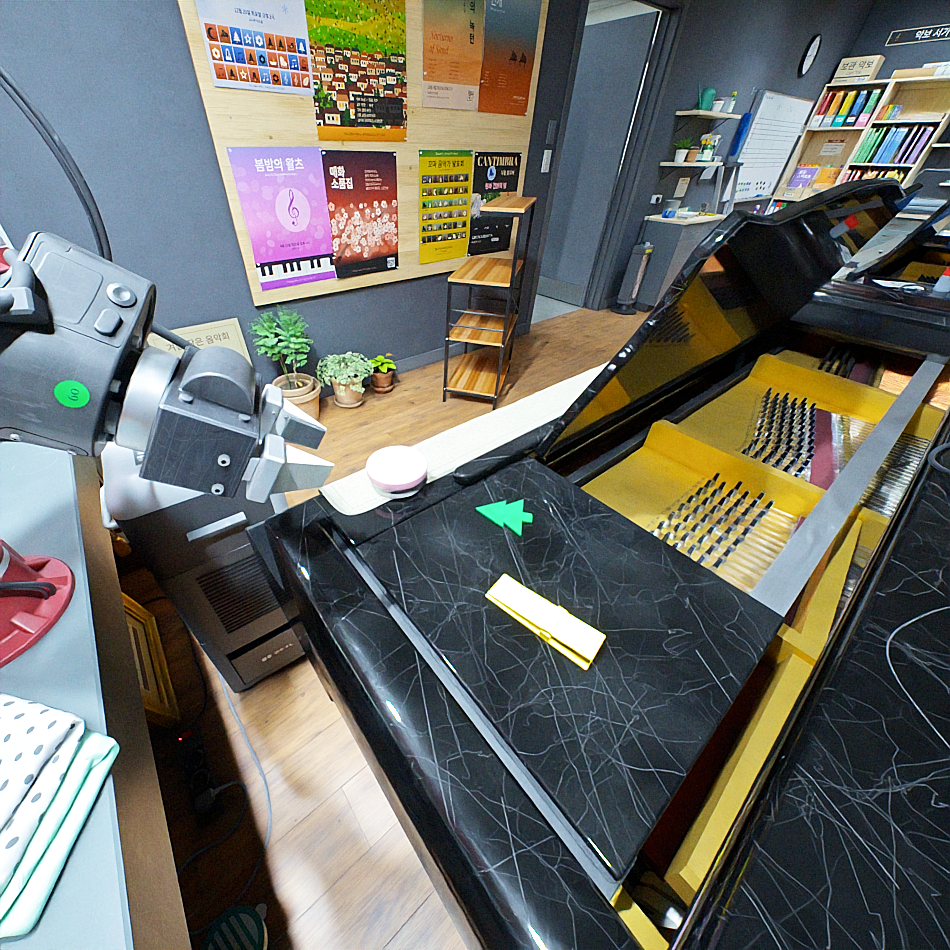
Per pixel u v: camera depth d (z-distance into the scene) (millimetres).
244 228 1832
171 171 1605
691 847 252
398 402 2552
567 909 183
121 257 1645
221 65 1518
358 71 1789
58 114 1361
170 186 1626
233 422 217
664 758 243
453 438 502
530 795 241
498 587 332
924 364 746
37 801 375
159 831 469
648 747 247
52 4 1245
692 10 2826
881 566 291
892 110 4297
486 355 3152
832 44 4228
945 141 4259
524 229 2911
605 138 3374
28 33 1245
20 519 705
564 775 236
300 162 1833
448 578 343
